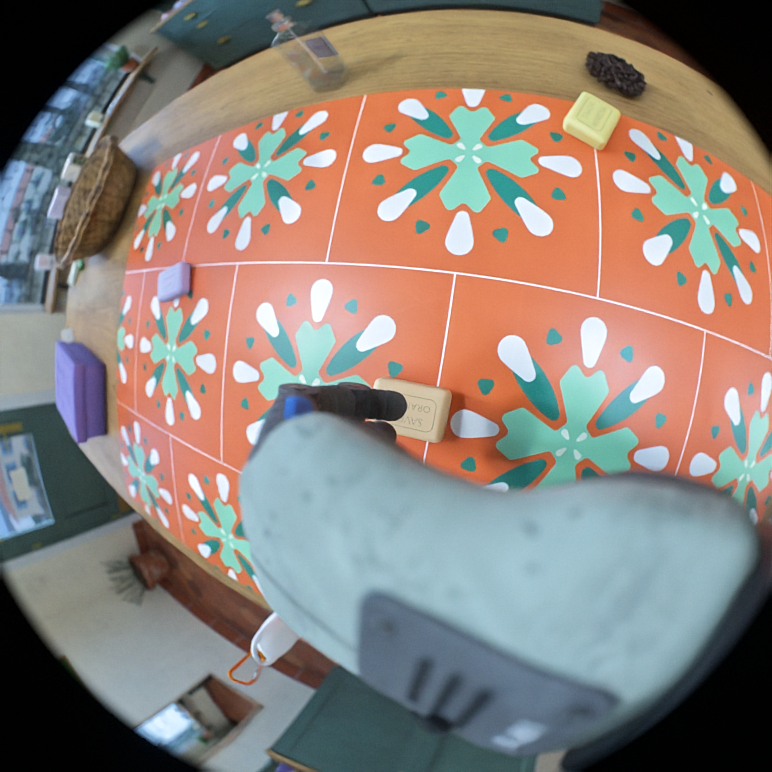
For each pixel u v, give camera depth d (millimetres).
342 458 51
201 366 307
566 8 502
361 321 244
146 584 1530
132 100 919
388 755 616
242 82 282
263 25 872
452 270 220
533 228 199
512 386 213
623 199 172
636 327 180
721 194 130
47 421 1034
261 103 270
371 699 987
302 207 255
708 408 160
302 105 252
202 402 310
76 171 357
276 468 54
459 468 229
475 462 225
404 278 231
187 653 1182
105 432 431
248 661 1331
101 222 329
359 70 229
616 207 175
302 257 257
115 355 391
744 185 111
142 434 367
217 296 293
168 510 363
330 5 779
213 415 305
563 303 197
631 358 183
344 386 127
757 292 128
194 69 1192
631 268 177
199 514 335
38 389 966
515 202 201
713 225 141
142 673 806
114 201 329
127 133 1045
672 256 163
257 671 182
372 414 131
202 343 304
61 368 378
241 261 280
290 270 262
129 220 372
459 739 712
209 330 299
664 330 172
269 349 274
